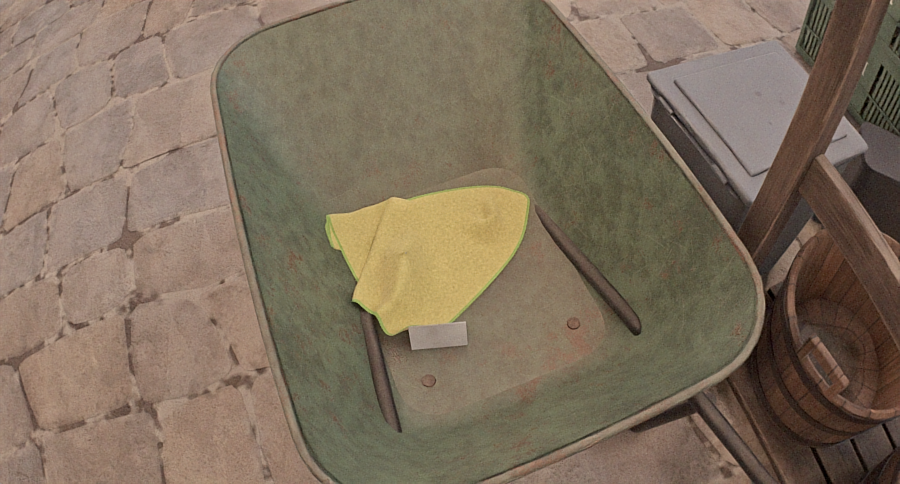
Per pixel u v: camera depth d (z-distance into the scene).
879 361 1.086
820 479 1.008
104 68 1.976
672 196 0.864
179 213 1.576
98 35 2.117
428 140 1.153
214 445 1.228
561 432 0.699
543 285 1.030
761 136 0.997
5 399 1.267
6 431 1.215
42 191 1.665
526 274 1.043
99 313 1.416
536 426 0.760
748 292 0.745
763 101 1.044
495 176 1.158
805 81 1.087
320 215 1.095
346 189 1.128
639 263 0.935
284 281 0.849
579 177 1.039
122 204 1.607
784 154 0.745
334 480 0.640
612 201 0.975
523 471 0.633
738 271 0.768
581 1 1.983
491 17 1.141
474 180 1.155
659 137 0.877
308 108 1.102
